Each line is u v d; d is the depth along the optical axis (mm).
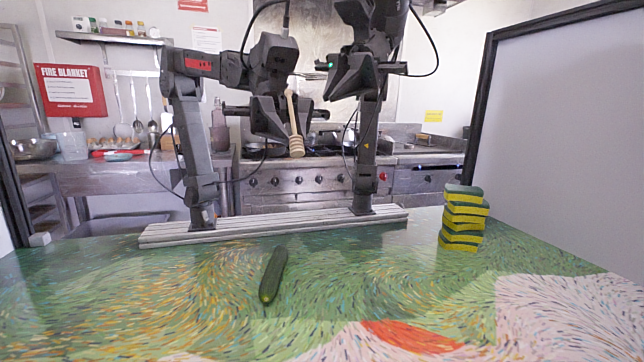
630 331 468
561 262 673
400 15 422
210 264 629
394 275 605
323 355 409
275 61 395
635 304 533
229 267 619
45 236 692
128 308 491
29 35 1632
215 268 614
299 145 359
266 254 676
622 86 603
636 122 584
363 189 821
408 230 825
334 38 2069
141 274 587
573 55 688
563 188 725
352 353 413
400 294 545
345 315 487
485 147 951
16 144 1258
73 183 1323
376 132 765
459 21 2281
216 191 711
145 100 1872
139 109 1878
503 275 615
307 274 601
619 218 619
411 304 518
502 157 891
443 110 2472
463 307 514
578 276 618
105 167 1335
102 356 399
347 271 615
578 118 684
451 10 2238
